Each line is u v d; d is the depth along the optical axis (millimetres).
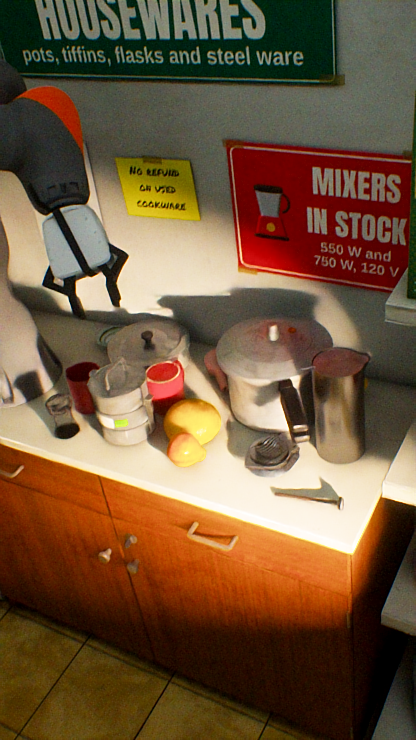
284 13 1317
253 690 1894
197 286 1809
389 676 2043
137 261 1854
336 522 1386
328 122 1403
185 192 1652
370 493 1434
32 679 2166
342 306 1640
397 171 1391
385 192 1427
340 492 1445
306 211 1535
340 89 1355
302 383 1530
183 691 2080
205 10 1382
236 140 1519
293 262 1626
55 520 1854
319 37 1313
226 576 1629
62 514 1818
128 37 1491
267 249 1638
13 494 1879
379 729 1800
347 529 1369
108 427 1599
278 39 1349
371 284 1565
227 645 1817
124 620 2010
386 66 1293
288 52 1355
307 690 1761
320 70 1347
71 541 1881
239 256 1687
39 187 1178
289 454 1511
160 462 1574
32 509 1878
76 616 2147
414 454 1377
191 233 1720
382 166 1399
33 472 1762
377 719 1952
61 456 1630
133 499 1622
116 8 1465
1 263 1633
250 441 1594
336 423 1439
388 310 1107
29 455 1723
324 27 1298
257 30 1358
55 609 2190
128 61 1523
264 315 1684
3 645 2271
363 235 1505
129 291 1932
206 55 1434
